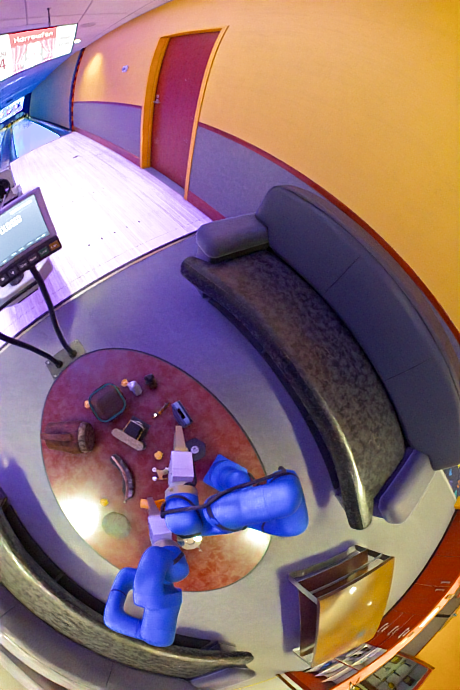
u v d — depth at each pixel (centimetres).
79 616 44.5
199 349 162.6
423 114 37.8
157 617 26.9
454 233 76.0
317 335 134.5
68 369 88.5
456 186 57.5
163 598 30.8
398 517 87.8
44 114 346.2
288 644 78.3
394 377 120.2
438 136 43.0
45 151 243.8
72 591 73.6
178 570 39.4
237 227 133.8
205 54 78.2
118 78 126.9
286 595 105.3
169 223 204.3
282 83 77.9
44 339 139.3
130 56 82.3
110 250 178.6
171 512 41.3
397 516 88.2
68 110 245.3
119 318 158.2
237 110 114.2
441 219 78.0
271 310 133.0
